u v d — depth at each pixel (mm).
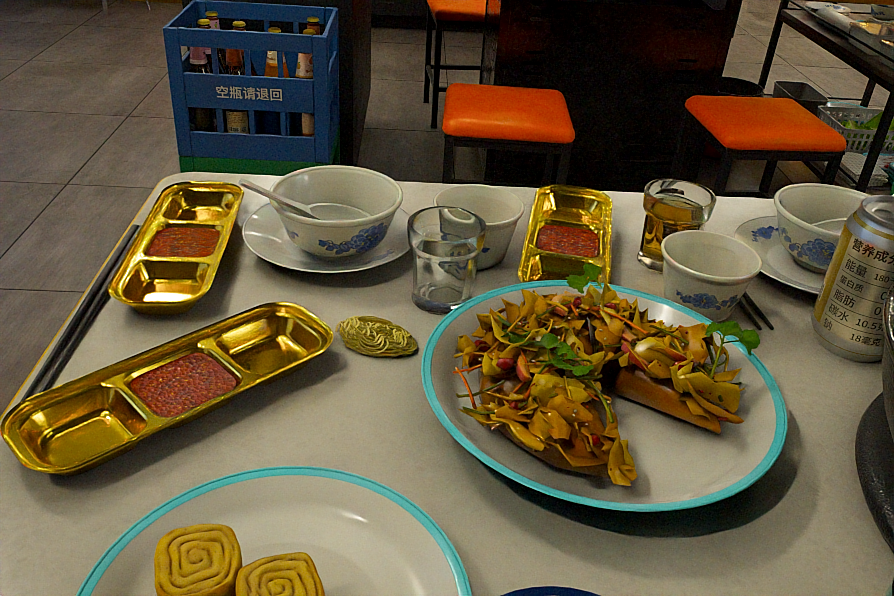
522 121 1902
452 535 442
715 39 2251
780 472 500
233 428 503
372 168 2696
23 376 1677
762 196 2338
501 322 552
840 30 2459
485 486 475
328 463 482
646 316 567
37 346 1766
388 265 685
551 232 728
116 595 380
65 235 2186
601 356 511
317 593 355
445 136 1899
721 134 1963
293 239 654
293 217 624
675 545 446
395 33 4178
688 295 620
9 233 2176
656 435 512
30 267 2037
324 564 412
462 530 445
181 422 495
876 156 2256
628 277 694
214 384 518
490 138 1898
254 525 428
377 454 491
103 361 551
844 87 3859
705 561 438
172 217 720
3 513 435
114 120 2913
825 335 609
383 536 425
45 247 2125
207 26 1877
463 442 460
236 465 476
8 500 443
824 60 4263
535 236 710
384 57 3799
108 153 2664
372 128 3010
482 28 2874
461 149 2888
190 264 639
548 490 433
